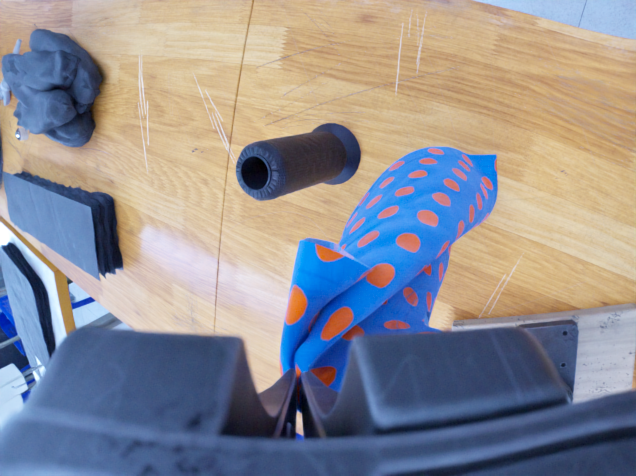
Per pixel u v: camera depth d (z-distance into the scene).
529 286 0.350
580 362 0.327
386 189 0.273
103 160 0.594
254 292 0.514
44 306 0.915
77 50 0.501
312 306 0.142
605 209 0.294
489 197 0.315
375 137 0.379
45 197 0.636
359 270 0.149
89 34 0.532
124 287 0.670
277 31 0.389
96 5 0.507
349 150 0.383
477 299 0.379
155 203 0.556
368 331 0.189
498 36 0.295
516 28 0.285
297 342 0.141
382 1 0.331
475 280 0.375
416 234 0.200
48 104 0.486
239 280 0.520
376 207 0.252
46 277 0.879
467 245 0.369
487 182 0.330
